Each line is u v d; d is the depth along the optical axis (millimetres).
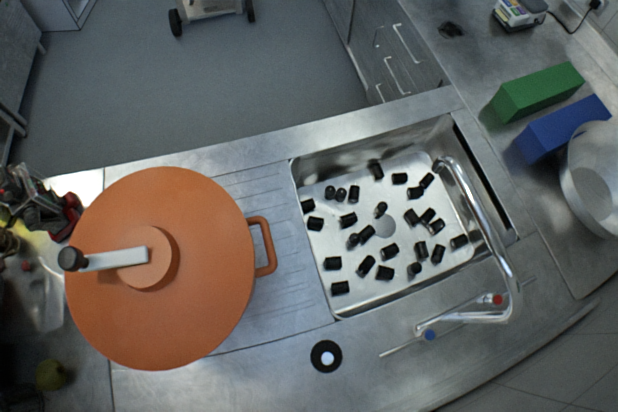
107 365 501
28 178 574
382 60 1584
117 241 441
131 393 474
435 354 553
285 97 2034
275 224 738
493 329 577
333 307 813
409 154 1128
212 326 389
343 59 2246
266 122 1917
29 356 478
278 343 569
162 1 2581
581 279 628
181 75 2110
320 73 2163
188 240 456
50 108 1883
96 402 449
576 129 766
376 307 623
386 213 995
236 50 2266
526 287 631
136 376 497
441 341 569
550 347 487
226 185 791
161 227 463
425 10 1241
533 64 1083
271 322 598
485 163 844
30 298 559
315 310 618
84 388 462
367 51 1852
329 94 2059
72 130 1797
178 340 369
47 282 590
